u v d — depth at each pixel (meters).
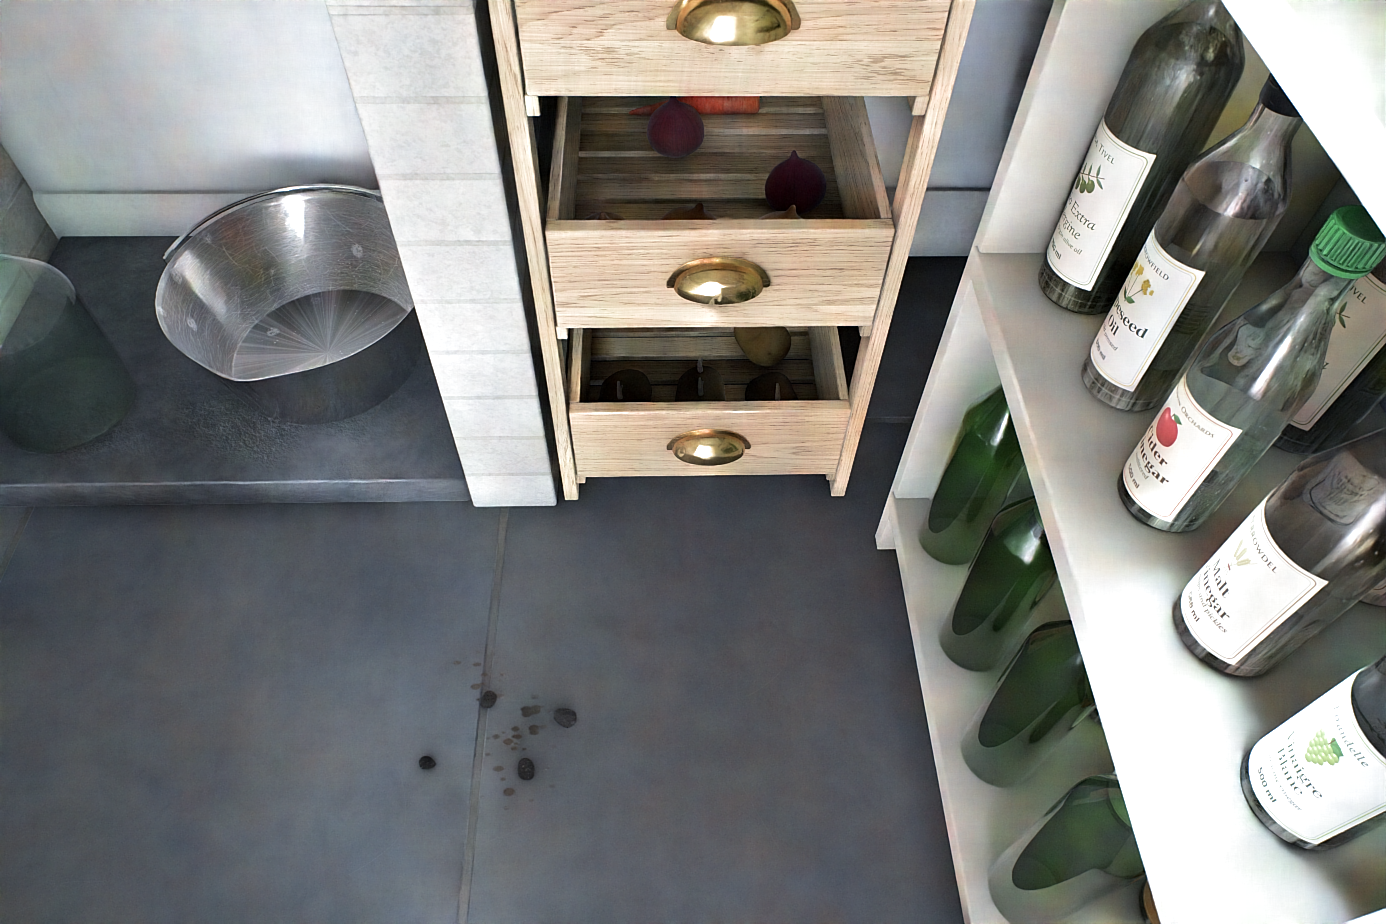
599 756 1.062
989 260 0.820
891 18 0.733
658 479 1.288
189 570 1.192
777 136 1.186
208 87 1.302
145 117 1.337
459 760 1.056
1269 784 0.522
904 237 0.917
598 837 1.011
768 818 1.025
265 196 1.438
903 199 0.885
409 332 1.231
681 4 0.717
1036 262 0.819
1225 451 0.578
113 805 1.021
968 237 1.534
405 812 1.022
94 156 1.385
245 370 1.318
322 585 1.183
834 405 1.124
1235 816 0.544
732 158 1.158
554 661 1.128
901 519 1.114
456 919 0.961
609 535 1.234
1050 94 0.703
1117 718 0.579
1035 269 0.814
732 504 1.266
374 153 0.813
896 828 1.022
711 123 1.199
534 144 0.849
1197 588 0.586
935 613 1.041
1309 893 0.520
